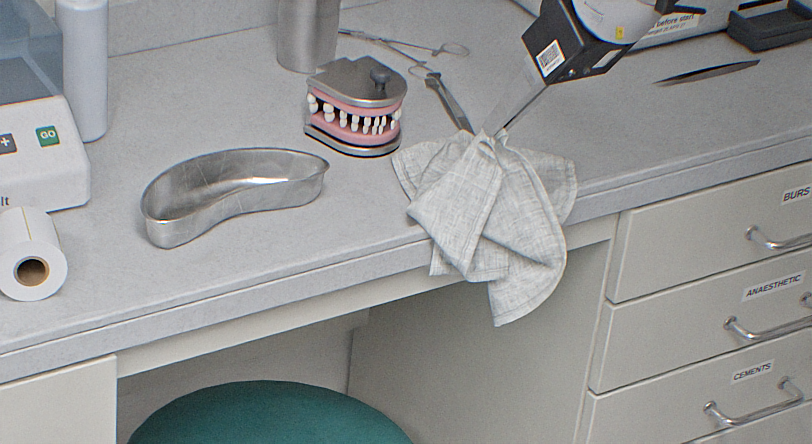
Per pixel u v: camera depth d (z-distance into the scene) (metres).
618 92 2.127
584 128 2.060
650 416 2.212
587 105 2.099
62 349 1.712
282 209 1.895
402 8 2.251
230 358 2.424
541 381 2.218
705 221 2.070
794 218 2.146
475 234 1.853
